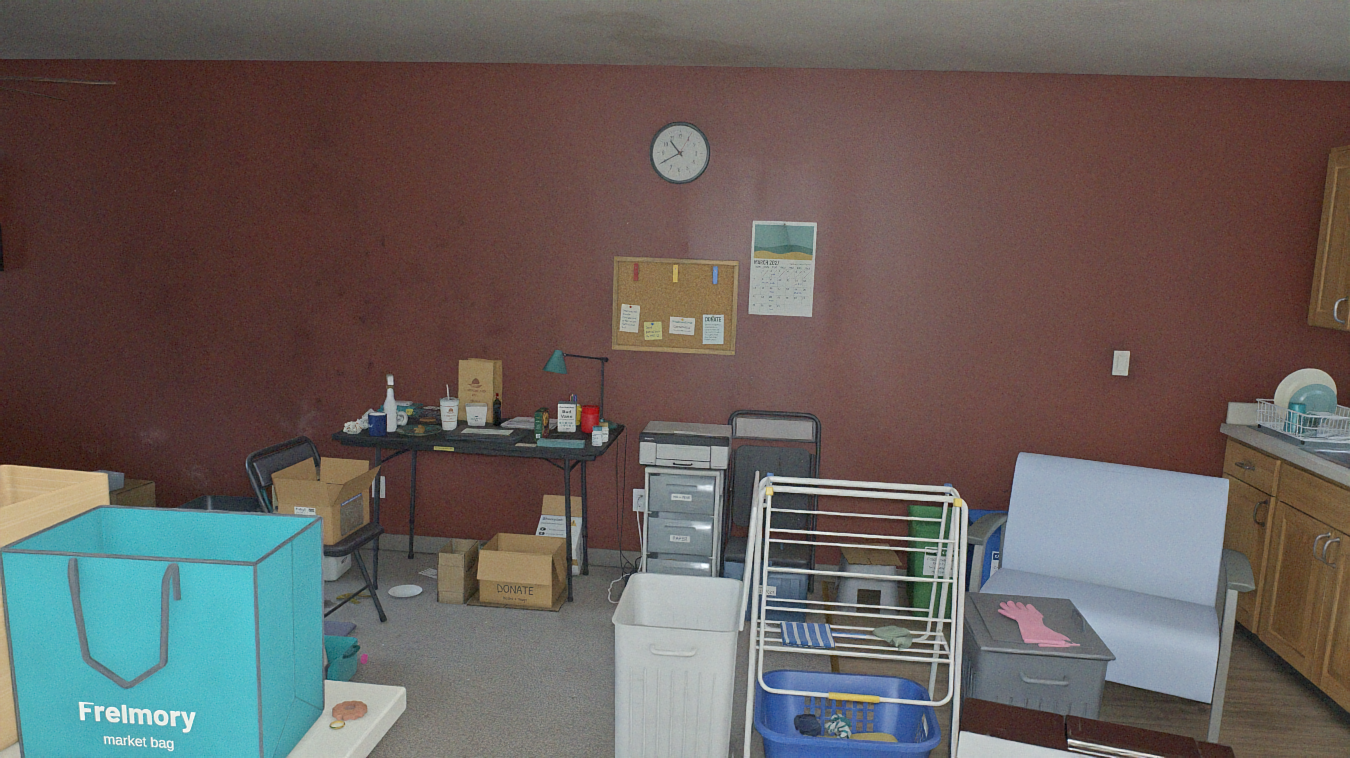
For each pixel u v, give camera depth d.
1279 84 4.067
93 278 4.804
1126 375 4.316
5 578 1.154
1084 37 3.459
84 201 4.748
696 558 4.662
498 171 4.496
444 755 2.940
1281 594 3.641
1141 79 4.126
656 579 3.061
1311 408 3.946
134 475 4.944
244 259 4.700
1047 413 4.385
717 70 4.318
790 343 4.467
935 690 3.497
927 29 3.440
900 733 2.995
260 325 4.742
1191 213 4.186
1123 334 4.295
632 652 2.666
